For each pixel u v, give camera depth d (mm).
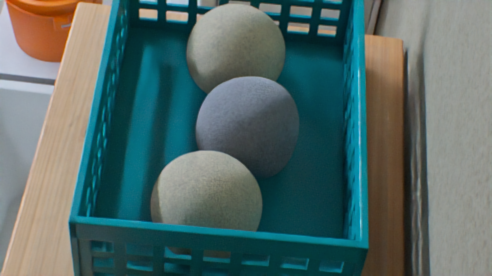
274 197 656
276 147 624
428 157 616
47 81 1937
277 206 652
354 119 628
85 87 710
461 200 509
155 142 677
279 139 623
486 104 479
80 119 692
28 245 628
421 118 658
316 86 717
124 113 691
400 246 645
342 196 660
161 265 581
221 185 584
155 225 553
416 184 647
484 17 506
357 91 626
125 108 694
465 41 546
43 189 654
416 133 671
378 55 747
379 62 742
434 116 612
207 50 664
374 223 654
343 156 676
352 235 595
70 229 556
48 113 694
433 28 653
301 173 669
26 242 629
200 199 579
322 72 726
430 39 659
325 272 577
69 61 724
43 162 668
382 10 947
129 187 653
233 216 585
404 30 785
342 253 558
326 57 735
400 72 738
